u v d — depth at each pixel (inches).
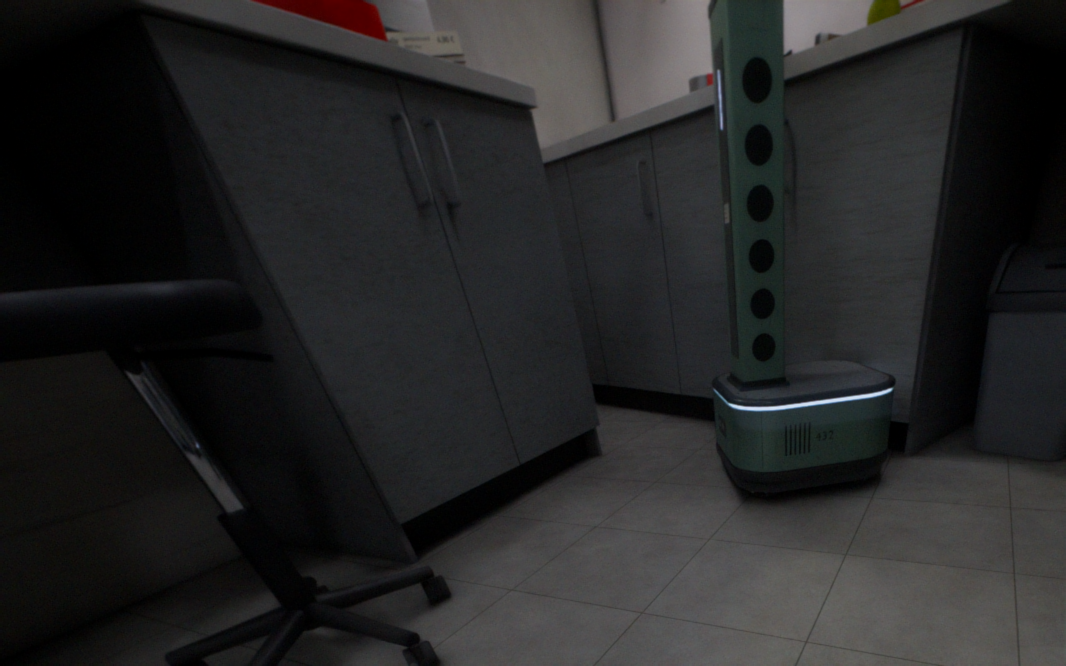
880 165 48.26
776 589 39.83
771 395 47.84
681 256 68.38
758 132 39.48
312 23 33.60
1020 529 44.43
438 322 45.93
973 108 44.32
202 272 36.83
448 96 43.18
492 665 34.98
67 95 32.27
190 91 29.72
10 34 28.72
